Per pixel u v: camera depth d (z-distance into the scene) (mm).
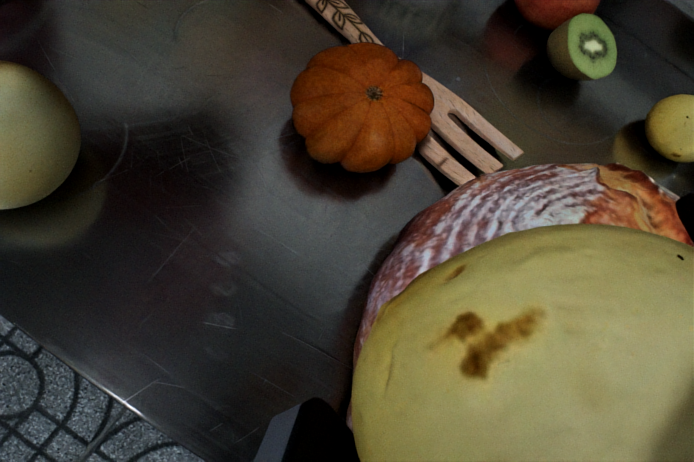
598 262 56
